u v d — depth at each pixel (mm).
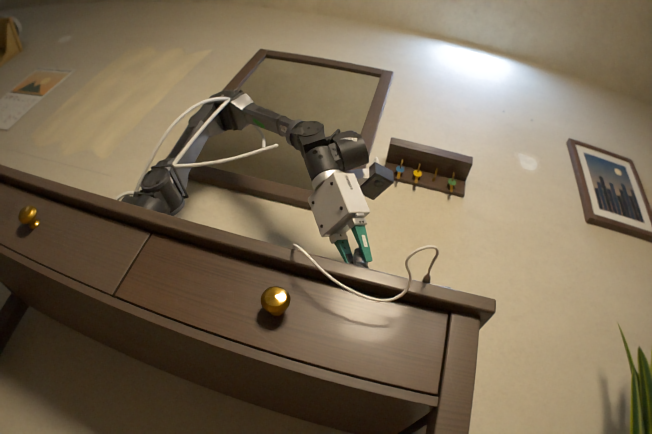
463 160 1035
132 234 514
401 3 1687
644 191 1104
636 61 1471
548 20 1514
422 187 1075
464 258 928
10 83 1411
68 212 531
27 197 546
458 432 366
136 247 500
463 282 884
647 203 1066
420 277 888
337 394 440
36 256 477
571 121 1377
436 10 1663
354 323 451
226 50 1547
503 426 667
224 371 511
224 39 1618
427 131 1244
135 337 533
